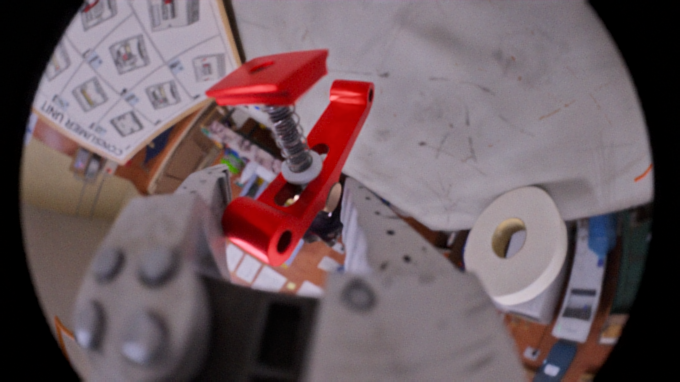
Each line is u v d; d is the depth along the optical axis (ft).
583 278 1.263
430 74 0.426
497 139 0.453
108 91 0.321
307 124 1.107
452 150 0.636
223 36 0.558
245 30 0.557
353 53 0.498
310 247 7.025
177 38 0.414
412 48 0.383
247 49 0.677
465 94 0.409
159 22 0.285
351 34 0.432
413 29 0.329
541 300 1.916
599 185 0.188
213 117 9.144
